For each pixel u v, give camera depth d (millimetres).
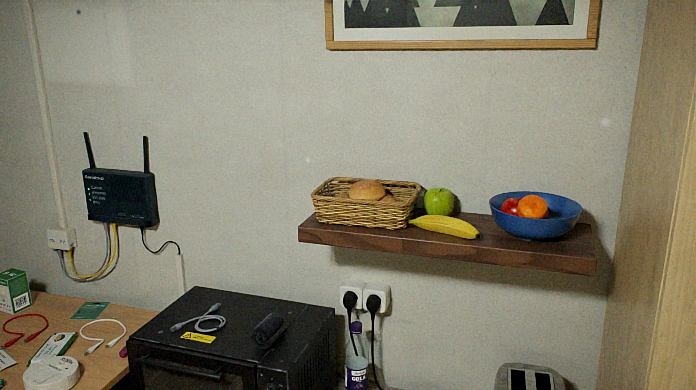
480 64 1393
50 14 1724
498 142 1432
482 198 1484
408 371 1696
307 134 1581
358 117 1524
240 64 1583
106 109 1759
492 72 1390
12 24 1776
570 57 1329
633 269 1125
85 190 1816
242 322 1545
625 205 1288
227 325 1531
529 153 1417
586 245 1288
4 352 1619
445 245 1313
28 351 1627
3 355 1602
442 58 1416
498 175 1455
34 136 1874
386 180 1518
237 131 1644
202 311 1603
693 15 838
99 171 1783
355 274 1659
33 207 1962
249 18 1538
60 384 1437
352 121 1532
